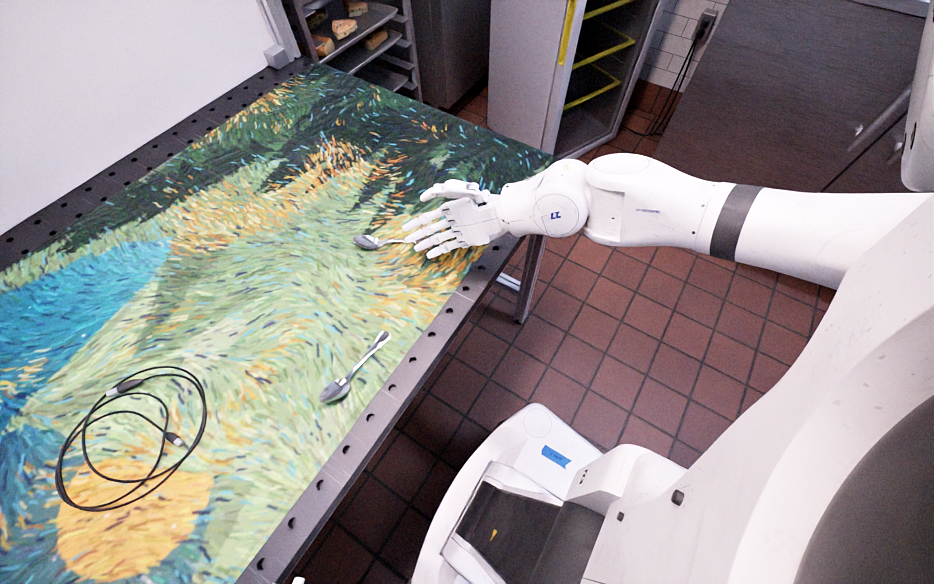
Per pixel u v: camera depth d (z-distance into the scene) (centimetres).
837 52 94.1
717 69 109.8
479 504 74.1
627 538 21.1
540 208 49.2
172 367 58.0
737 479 11.6
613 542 24.0
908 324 7.6
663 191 42.6
